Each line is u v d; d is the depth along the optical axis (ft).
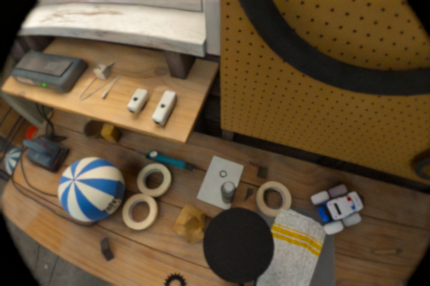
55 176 2.480
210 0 1.188
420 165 1.656
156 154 2.522
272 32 1.012
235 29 1.272
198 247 2.138
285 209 2.241
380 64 1.147
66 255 2.050
